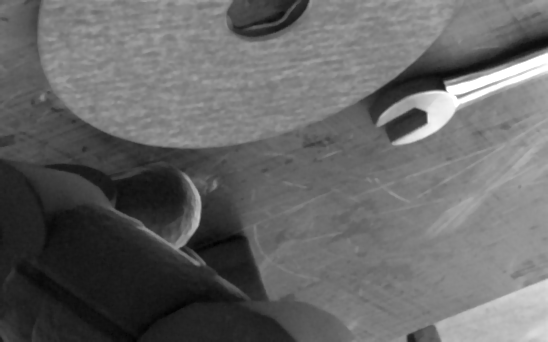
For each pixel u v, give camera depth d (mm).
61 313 111
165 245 118
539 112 365
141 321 109
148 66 271
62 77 264
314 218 380
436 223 415
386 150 355
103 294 110
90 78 268
